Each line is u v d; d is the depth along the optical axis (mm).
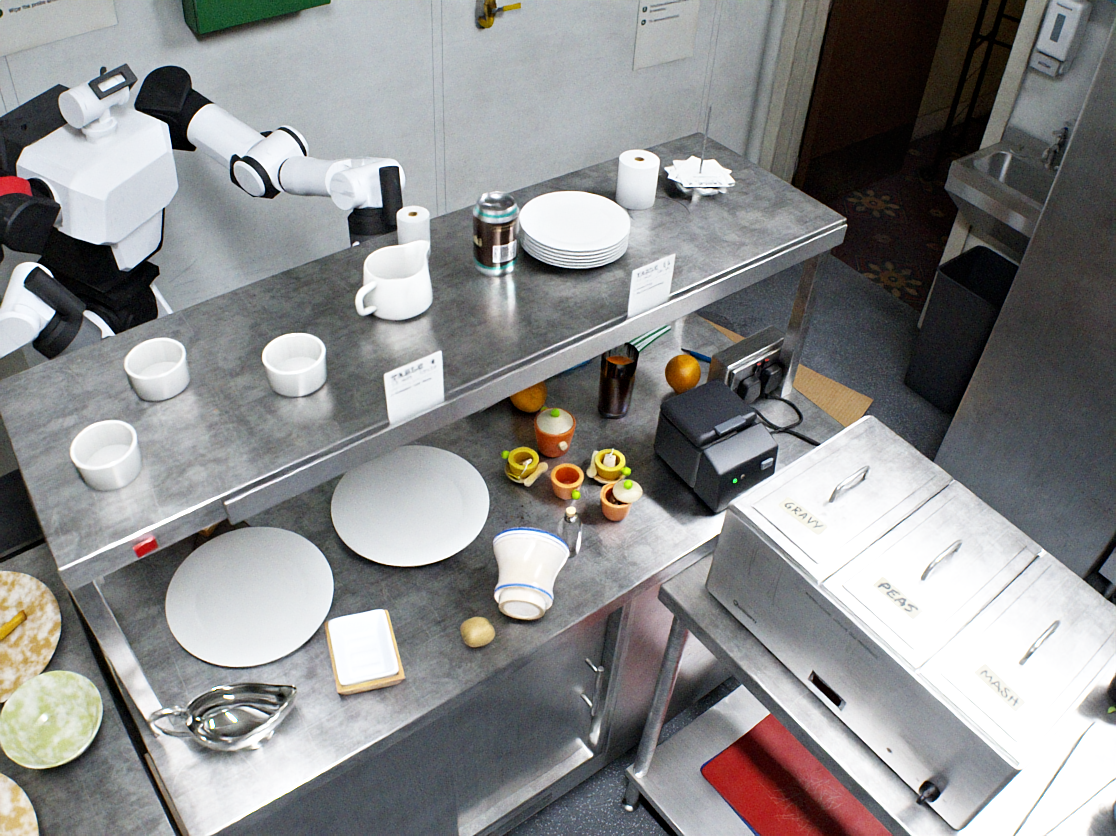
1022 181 2794
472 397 1175
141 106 1622
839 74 3631
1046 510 2547
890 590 1207
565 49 2986
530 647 1381
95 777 1192
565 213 1426
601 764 2005
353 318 1270
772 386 1784
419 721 1295
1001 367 2503
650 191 1497
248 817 1163
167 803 1825
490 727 1578
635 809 2071
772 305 3565
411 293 1248
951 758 1116
